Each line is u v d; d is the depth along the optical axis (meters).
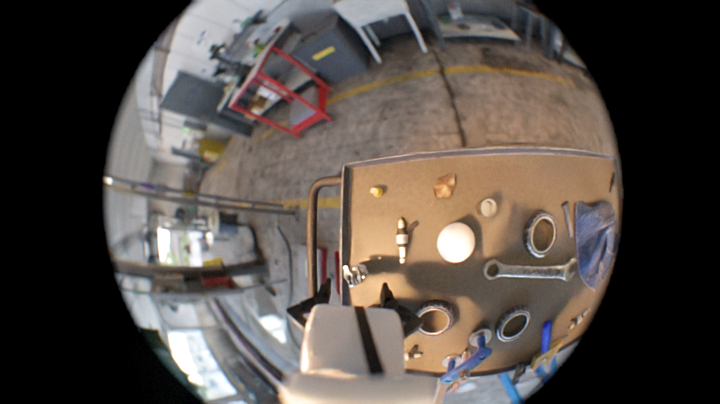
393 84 1.294
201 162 4.054
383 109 1.311
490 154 0.221
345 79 1.591
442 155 0.258
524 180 0.186
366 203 0.321
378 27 1.268
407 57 1.254
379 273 0.291
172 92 0.906
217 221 1.985
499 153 0.212
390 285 0.278
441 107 1.075
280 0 0.660
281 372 1.660
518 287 0.165
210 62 1.134
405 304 0.259
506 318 0.149
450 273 0.233
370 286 0.295
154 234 2.675
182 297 0.580
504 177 0.207
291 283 1.573
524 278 0.162
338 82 1.636
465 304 0.208
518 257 0.177
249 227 2.060
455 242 0.200
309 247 0.339
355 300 0.306
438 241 0.221
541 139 0.659
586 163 0.091
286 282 1.632
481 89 0.912
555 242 0.138
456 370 0.133
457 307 0.214
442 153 0.250
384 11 0.734
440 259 0.245
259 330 2.001
